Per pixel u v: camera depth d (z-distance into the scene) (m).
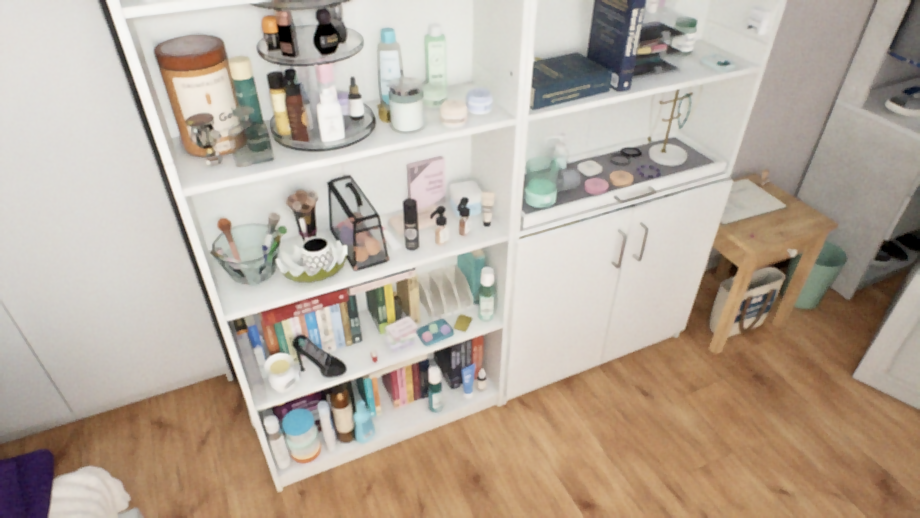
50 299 1.763
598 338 2.159
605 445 2.049
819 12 2.121
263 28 1.230
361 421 1.906
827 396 2.210
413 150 1.697
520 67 1.394
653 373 2.294
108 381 2.009
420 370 2.015
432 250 1.644
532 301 1.877
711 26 1.862
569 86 1.522
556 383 2.256
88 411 2.124
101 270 1.778
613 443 2.055
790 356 2.361
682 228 1.994
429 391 2.006
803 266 2.286
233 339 1.549
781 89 2.272
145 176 1.676
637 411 2.158
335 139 1.329
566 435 2.080
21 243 1.638
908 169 2.244
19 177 1.543
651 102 1.981
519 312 1.881
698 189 1.920
